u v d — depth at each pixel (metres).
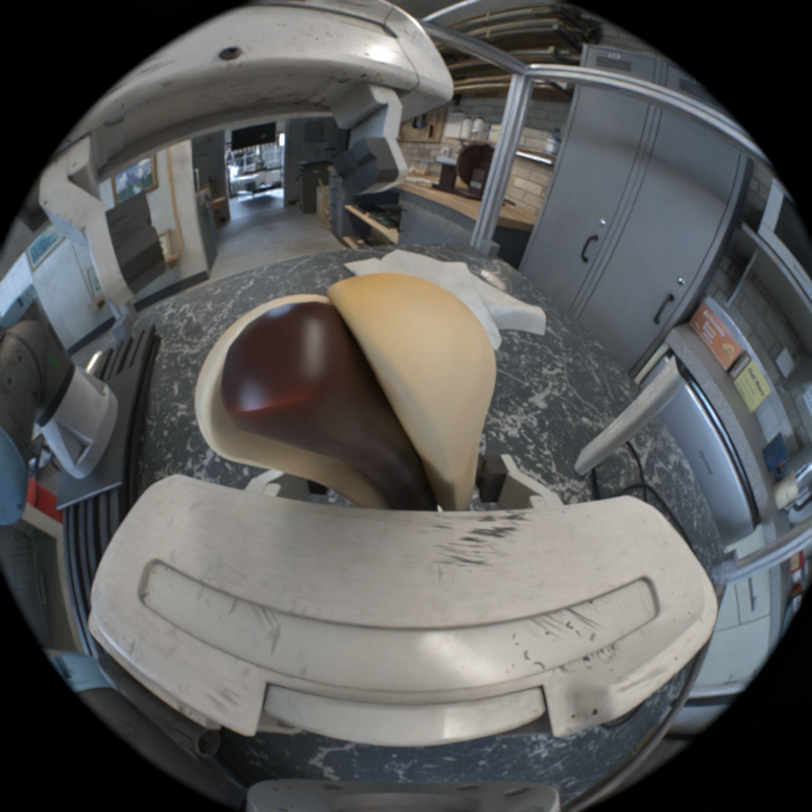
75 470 0.107
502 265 0.603
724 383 0.309
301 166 2.628
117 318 0.287
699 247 0.260
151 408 0.239
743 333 0.338
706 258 0.255
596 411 0.338
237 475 0.221
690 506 0.251
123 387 0.197
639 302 0.519
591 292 0.663
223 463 0.224
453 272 0.477
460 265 0.484
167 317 0.347
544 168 0.857
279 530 0.063
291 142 2.579
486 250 0.622
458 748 0.082
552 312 0.492
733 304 0.347
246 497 0.072
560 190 0.568
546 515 0.073
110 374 0.214
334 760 0.062
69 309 0.794
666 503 0.254
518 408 0.317
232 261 2.084
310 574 0.052
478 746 0.082
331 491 0.230
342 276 0.453
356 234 2.300
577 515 0.072
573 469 0.274
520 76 0.189
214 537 0.055
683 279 0.354
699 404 0.330
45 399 0.062
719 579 0.151
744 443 0.210
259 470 0.228
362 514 0.073
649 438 0.325
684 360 0.348
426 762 0.069
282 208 3.550
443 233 0.974
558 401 0.336
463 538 0.066
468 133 1.030
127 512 0.147
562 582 0.050
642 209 0.363
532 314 0.407
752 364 0.276
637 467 0.287
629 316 0.568
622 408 0.354
